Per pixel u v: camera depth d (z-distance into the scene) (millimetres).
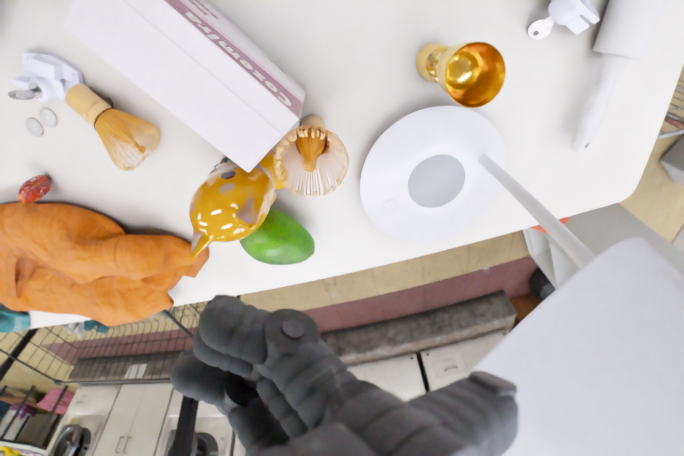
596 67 262
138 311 394
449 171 324
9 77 219
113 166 302
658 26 230
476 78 218
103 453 1664
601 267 91
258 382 74
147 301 396
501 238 1617
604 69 239
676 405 59
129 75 152
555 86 277
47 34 204
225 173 216
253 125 184
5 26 191
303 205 361
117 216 347
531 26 232
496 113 298
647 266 90
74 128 266
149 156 300
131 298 386
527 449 76
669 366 65
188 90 164
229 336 61
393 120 300
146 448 1670
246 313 65
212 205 206
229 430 1712
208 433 1722
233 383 80
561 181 362
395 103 288
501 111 296
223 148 192
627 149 332
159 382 2139
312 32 239
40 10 190
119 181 315
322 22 234
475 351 1777
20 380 2880
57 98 235
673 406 59
